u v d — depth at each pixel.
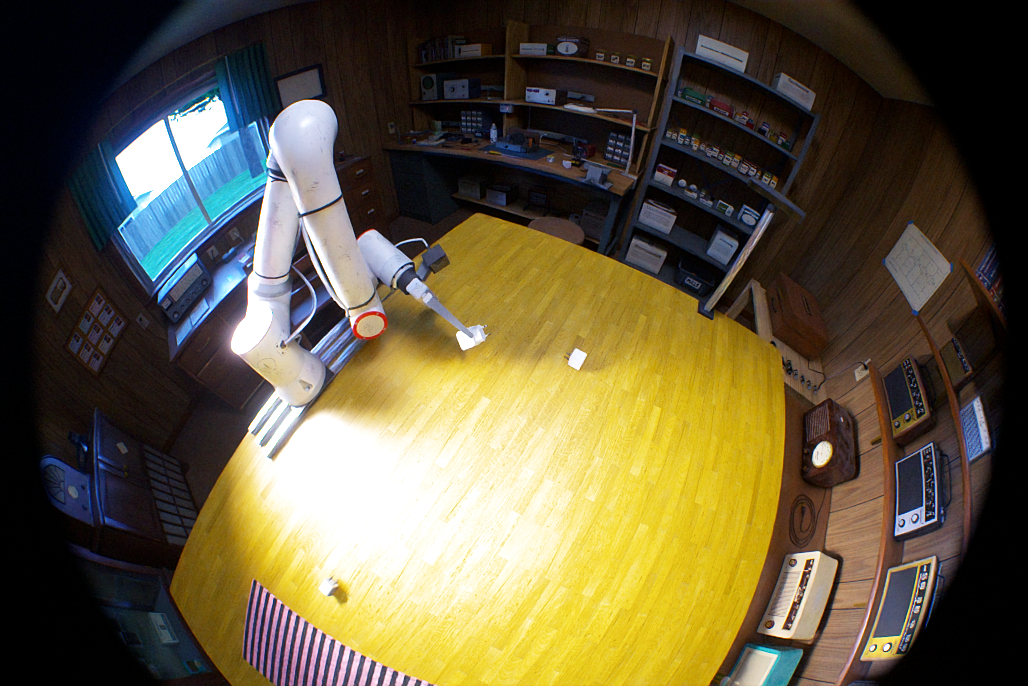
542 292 0.788
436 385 0.613
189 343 0.833
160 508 0.486
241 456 0.458
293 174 0.252
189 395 1.216
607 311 0.760
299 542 0.383
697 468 0.518
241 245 1.255
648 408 0.601
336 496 0.455
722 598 0.339
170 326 0.844
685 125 1.280
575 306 0.764
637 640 0.314
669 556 0.414
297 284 1.416
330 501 0.447
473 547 0.431
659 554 0.419
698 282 1.895
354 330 0.521
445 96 1.652
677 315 0.772
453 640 0.319
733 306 1.411
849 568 0.254
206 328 0.924
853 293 0.739
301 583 0.331
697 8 0.494
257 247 0.379
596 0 0.753
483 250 0.890
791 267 1.470
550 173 1.565
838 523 0.427
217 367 1.063
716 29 0.563
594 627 0.340
